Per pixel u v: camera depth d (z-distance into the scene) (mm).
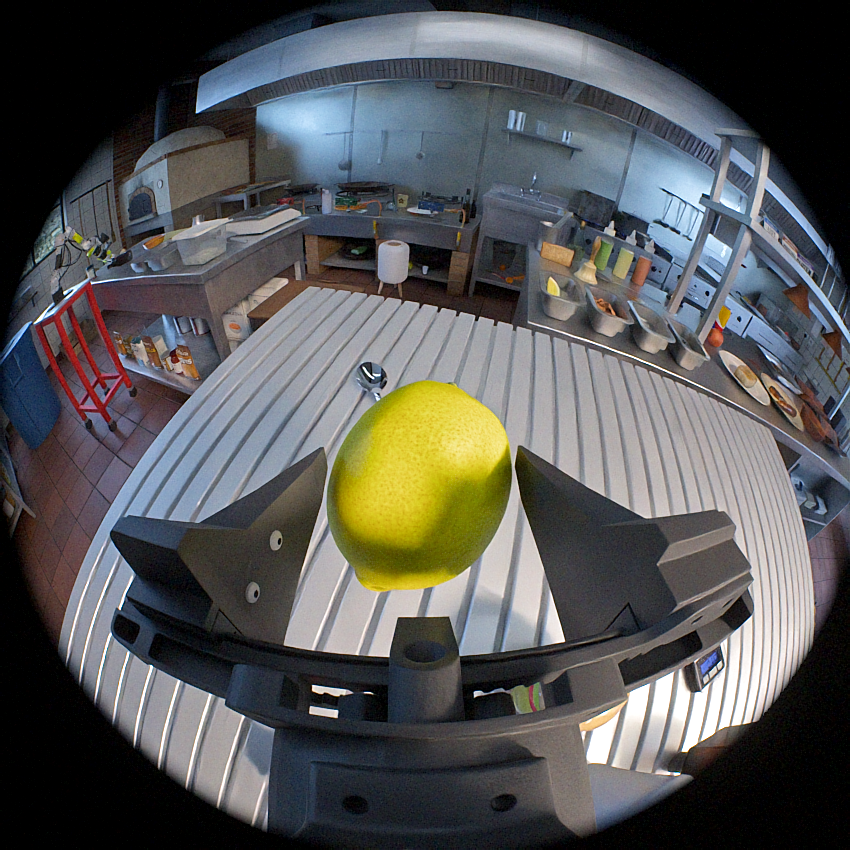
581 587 78
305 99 1859
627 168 1840
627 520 73
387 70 1513
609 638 56
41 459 1003
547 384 484
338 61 1057
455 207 2636
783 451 697
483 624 253
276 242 1137
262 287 1359
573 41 666
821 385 1346
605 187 2070
